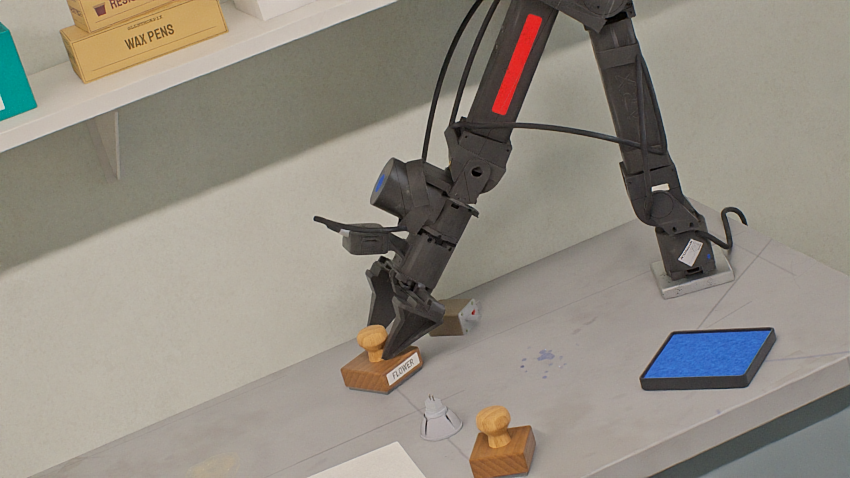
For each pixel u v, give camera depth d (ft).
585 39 8.702
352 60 8.356
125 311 8.280
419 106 8.510
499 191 8.737
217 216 8.318
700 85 8.953
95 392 8.321
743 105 9.054
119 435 8.404
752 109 9.076
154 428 8.379
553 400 7.632
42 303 8.150
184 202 8.254
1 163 7.952
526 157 8.743
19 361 8.176
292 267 8.489
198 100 8.168
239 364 8.513
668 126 8.948
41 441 8.292
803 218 9.311
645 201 8.005
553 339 8.106
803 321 7.656
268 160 8.335
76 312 8.208
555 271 8.704
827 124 9.232
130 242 8.215
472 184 7.962
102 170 8.101
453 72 8.526
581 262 8.715
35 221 8.057
